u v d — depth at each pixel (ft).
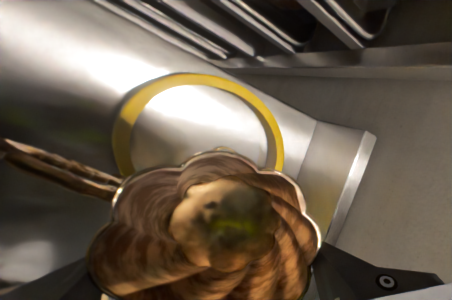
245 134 1.011
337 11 0.922
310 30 1.407
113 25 0.697
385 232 0.954
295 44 1.374
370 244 0.988
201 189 0.593
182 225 0.579
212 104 0.906
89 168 0.337
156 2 1.772
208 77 0.805
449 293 0.310
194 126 0.892
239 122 0.982
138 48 0.742
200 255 0.597
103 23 0.685
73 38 0.660
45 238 0.741
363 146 1.008
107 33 0.695
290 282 0.418
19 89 0.631
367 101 1.133
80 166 0.318
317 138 1.176
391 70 0.949
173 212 0.571
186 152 0.901
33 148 0.270
